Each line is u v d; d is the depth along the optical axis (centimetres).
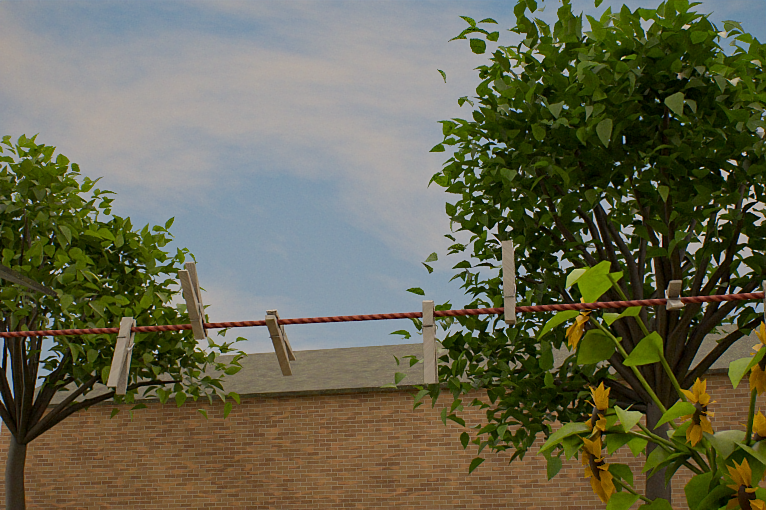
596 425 220.8
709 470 210.9
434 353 103.9
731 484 192.9
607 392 224.7
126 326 111.1
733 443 192.7
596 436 220.1
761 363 186.6
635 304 100.9
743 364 187.6
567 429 227.6
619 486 221.5
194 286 108.9
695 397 194.5
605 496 217.1
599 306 101.6
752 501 181.7
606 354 228.9
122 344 110.0
